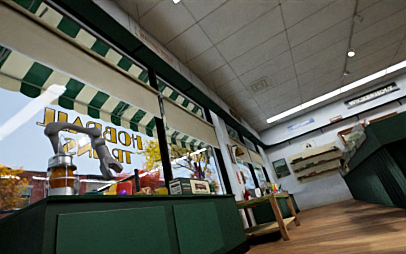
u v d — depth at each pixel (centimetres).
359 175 333.4
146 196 118.7
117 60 342.1
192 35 343.9
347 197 647.8
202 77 447.9
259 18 344.1
